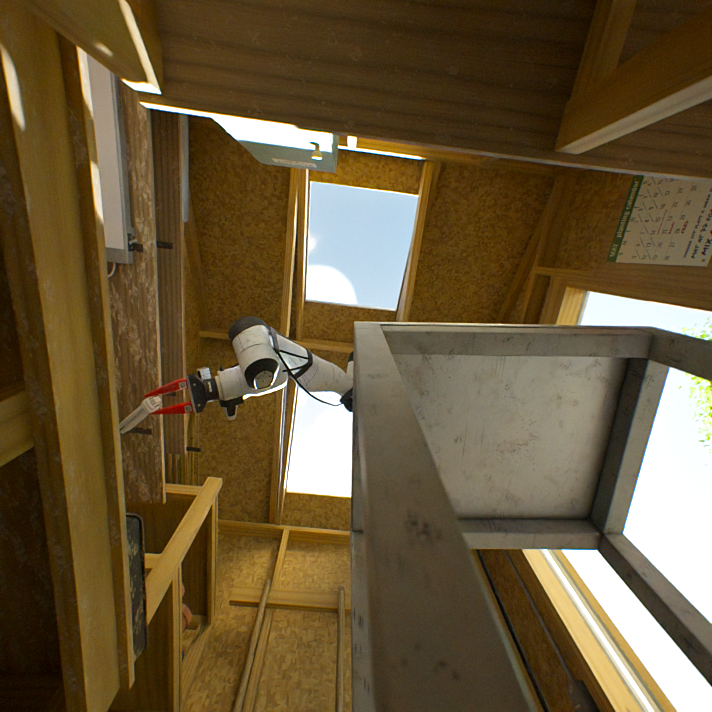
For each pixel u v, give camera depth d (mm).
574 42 509
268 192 2009
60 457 542
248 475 2533
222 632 1827
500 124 536
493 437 604
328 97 523
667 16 504
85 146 503
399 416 249
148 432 1247
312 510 2534
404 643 106
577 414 594
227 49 506
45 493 559
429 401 584
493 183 1940
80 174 513
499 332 515
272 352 910
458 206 2021
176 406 902
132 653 798
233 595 1882
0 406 478
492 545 623
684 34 350
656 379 538
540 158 550
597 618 1483
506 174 1910
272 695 1608
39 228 462
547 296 1794
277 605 1871
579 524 639
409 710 91
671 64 359
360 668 414
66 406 539
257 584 2095
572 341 519
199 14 495
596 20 492
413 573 129
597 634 1423
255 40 503
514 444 608
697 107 535
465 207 2023
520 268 2208
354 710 378
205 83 517
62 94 479
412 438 220
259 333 921
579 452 614
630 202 1318
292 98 523
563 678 1549
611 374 574
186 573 1688
